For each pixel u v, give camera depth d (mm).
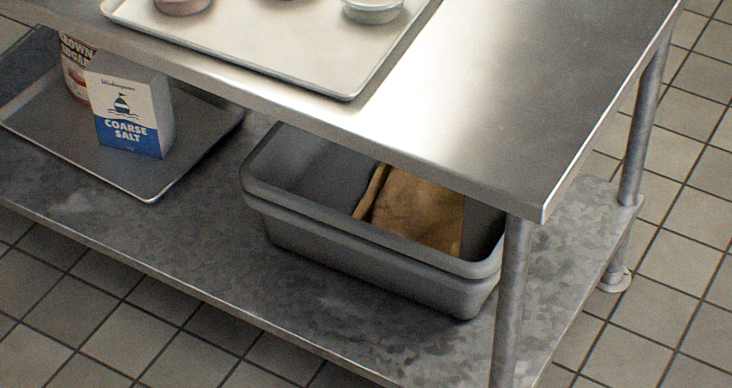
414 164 1795
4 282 2772
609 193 2602
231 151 2692
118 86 2550
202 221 2555
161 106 2596
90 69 2550
